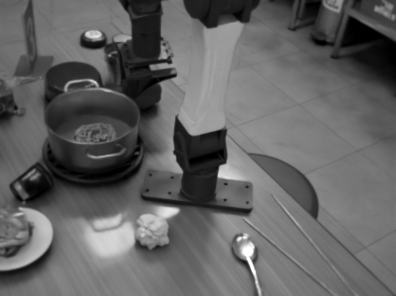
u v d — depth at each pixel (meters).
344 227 1.915
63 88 1.036
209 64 0.719
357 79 2.755
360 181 2.123
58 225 0.826
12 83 0.996
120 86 1.148
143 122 1.055
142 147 0.965
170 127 1.051
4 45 1.233
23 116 1.032
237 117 2.384
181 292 0.753
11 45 1.236
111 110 0.993
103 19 3.002
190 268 0.787
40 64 1.185
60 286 0.741
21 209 0.820
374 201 2.039
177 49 2.817
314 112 2.477
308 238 0.854
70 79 1.063
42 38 1.276
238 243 0.831
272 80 2.665
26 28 1.072
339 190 2.068
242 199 0.897
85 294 0.735
